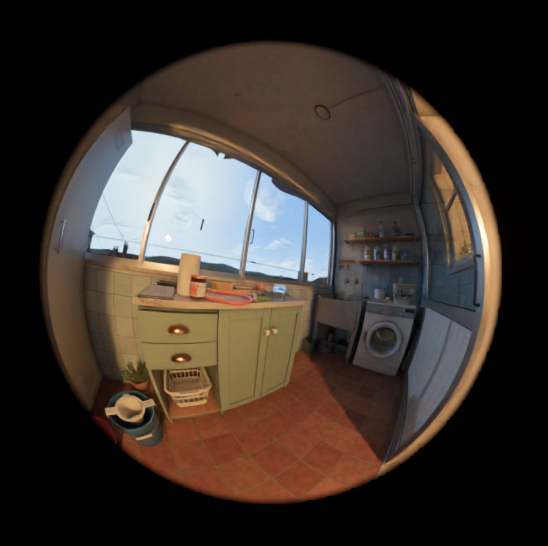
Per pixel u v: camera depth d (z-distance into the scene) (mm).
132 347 523
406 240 1239
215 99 482
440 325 359
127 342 503
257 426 491
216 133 804
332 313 1588
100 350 320
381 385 738
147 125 362
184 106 455
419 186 594
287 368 892
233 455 238
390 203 1442
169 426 285
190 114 566
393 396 528
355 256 1957
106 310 421
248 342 673
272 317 764
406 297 983
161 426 254
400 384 632
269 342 757
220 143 875
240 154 1036
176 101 353
